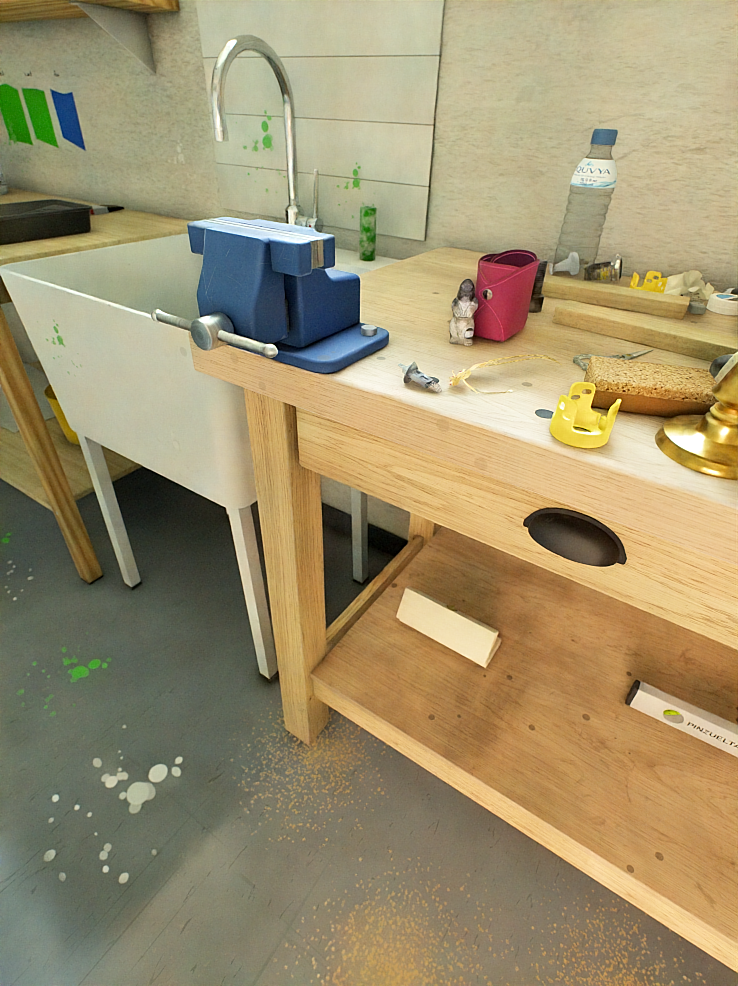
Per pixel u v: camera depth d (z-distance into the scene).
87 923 0.885
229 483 0.921
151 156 1.414
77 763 1.097
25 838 0.983
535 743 0.910
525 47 0.858
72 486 1.441
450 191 1.031
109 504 1.311
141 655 1.316
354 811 1.041
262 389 0.599
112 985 0.825
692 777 0.872
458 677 1.011
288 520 0.775
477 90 0.924
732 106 0.759
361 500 1.363
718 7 0.720
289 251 0.458
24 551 1.601
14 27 1.465
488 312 0.611
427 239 1.103
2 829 0.994
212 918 0.897
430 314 0.708
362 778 1.093
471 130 0.960
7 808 1.024
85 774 1.080
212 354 0.618
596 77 0.827
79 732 1.151
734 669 1.048
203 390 0.805
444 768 0.915
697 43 0.748
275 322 0.506
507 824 1.031
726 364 0.490
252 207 1.302
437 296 0.778
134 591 1.486
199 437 0.884
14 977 0.828
